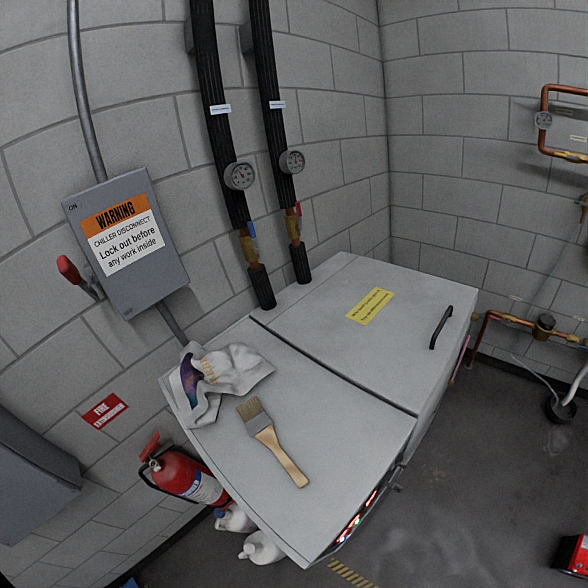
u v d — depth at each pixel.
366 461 0.346
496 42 0.599
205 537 0.665
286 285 0.889
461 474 0.919
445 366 0.492
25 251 0.227
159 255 0.419
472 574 0.487
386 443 0.371
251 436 0.381
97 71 0.229
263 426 0.399
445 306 0.646
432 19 0.670
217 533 0.696
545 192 0.816
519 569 0.437
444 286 0.723
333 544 0.254
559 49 0.471
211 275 0.631
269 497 0.293
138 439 0.494
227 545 0.652
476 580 0.457
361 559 0.632
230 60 0.449
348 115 0.872
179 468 0.496
